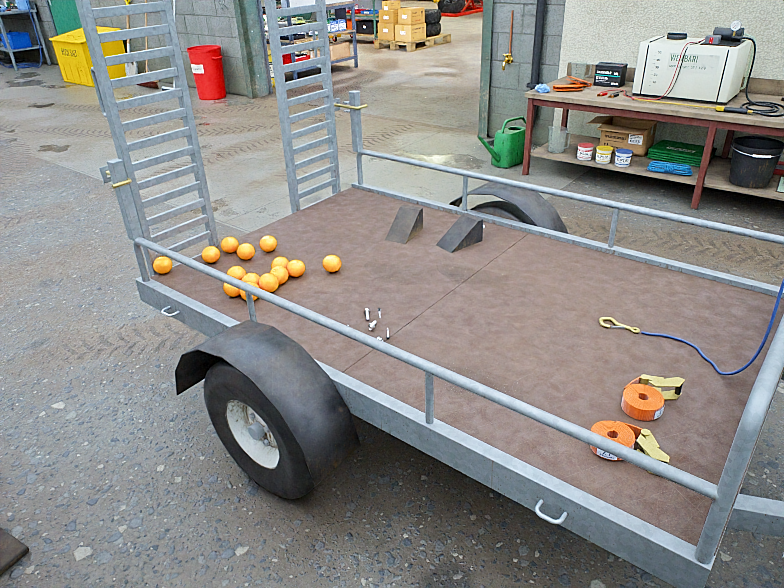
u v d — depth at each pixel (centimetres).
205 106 706.7
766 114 355.4
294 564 179.0
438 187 447.6
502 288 222.4
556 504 139.4
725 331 193.6
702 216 385.4
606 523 132.0
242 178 480.9
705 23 413.1
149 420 236.3
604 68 435.9
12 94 809.6
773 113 361.3
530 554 179.1
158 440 226.5
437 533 186.6
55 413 242.0
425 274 233.9
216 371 187.0
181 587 173.9
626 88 433.3
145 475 211.6
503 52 512.6
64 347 282.5
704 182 390.4
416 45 1060.7
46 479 211.6
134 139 592.8
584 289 219.7
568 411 163.8
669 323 198.7
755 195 372.6
